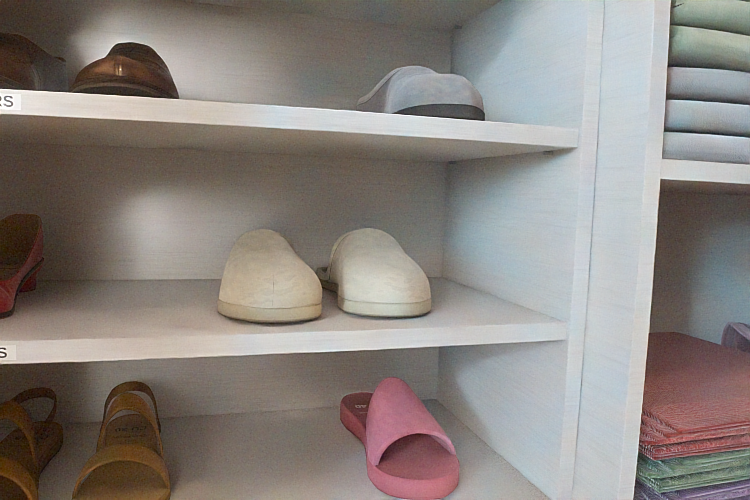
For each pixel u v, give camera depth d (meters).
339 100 0.828
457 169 0.847
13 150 0.717
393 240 0.678
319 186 0.832
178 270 0.789
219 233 0.799
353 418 0.763
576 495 0.605
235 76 0.785
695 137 0.560
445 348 0.886
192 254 0.792
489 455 0.717
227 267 0.589
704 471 0.579
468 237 0.812
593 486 0.579
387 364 0.888
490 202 0.750
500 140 0.549
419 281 0.589
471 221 0.803
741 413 0.605
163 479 0.581
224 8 0.772
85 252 0.753
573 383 0.595
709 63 0.568
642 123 0.518
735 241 1.062
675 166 0.530
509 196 0.704
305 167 0.824
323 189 0.834
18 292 0.588
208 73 0.775
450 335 0.554
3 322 0.506
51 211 0.737
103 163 0.749
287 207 0.822
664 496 0.572
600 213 0.574
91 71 0.469
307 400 0.858
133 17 0.741
